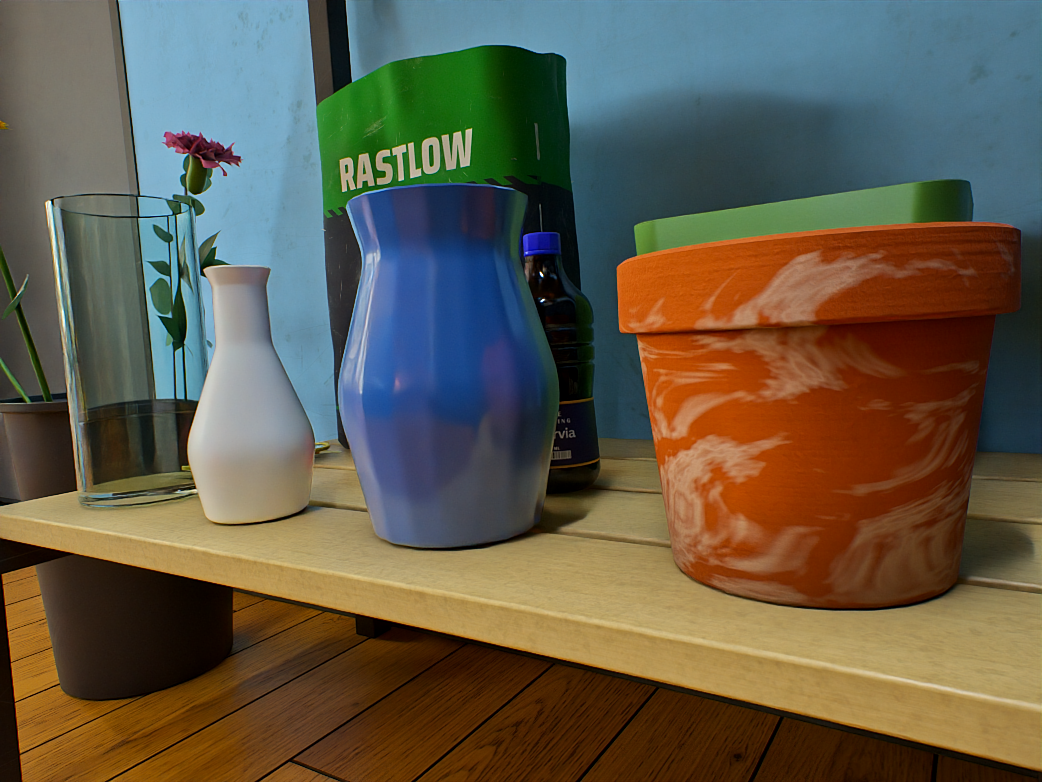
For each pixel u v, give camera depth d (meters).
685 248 0.254
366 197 0.346
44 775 0.616
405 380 0.334
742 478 0.260
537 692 0.700
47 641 0.903
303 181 0.900
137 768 0.616
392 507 0.354
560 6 0.693
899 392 0.240
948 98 0.536
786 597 0.261
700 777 0.559
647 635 0.249
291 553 0.364
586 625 0.261
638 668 0.252
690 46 0.631
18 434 0.708
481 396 0.334
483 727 0.644
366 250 0.361
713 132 0.628
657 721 0.639
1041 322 0.520
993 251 0.236
